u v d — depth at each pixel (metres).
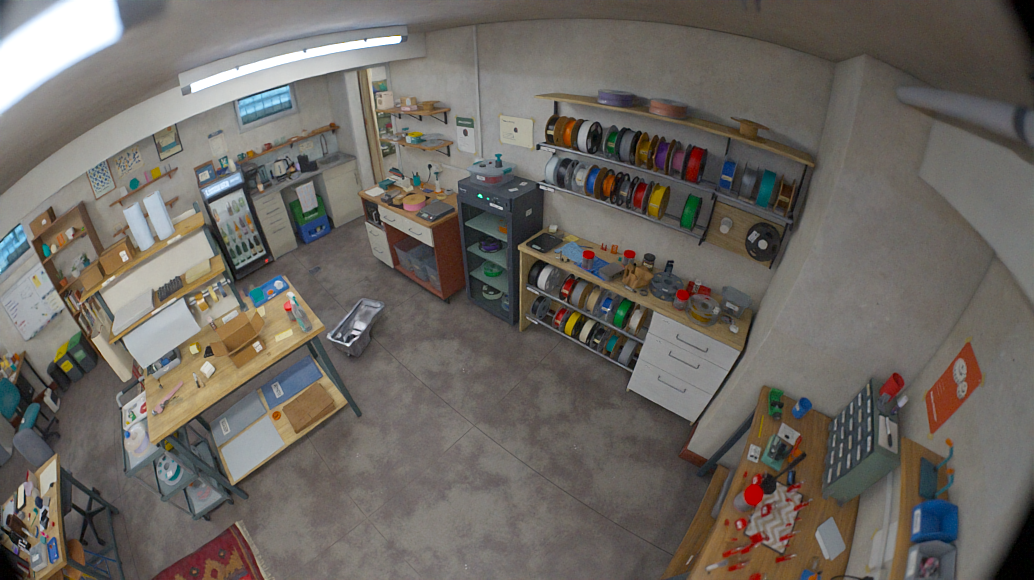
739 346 1.546
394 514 1.643
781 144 1.258
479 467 1.919
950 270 0.505
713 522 1.331
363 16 1.074
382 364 2.584
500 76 2.213
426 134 3.050
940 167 0.395
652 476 1.791
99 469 1.242
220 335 1.411
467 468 1.913
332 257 3.855
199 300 1.406
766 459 0.956
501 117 2.388
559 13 1.465
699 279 1.963
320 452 1.931
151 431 0.995
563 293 2.382
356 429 2.103
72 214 1.710
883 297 0.759
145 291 1.217
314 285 3.419
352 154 4.262
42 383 1.438
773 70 1.131
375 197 3.107
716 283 1.890
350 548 1.435
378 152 4.313
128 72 0.452
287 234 3.857
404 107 2.714
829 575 0.518
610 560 1.401
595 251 2.282
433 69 2.581
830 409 1.052
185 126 2.656
